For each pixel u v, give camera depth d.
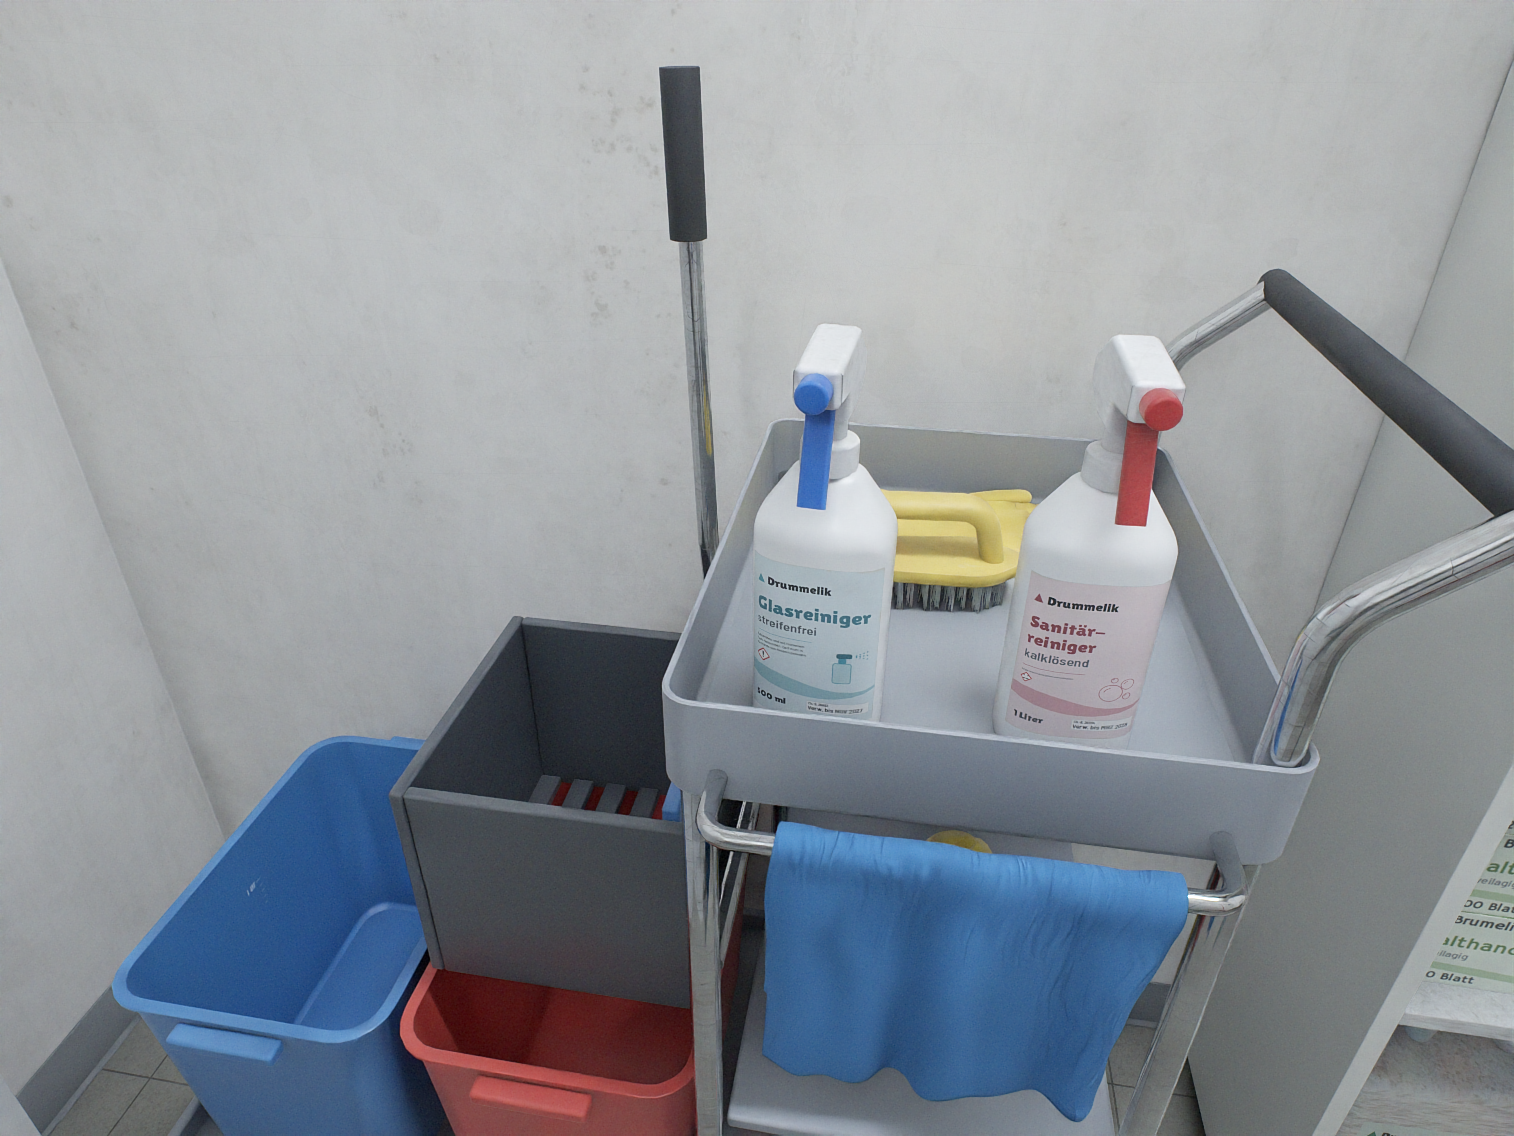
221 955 0.985
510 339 0.948
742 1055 0.805
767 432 0.845
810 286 0.873
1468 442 0.457
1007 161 0.794
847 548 0.513
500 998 1.009
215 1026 0.841
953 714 0.613
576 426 0.984
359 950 1.194
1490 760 0.652
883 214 0.831
